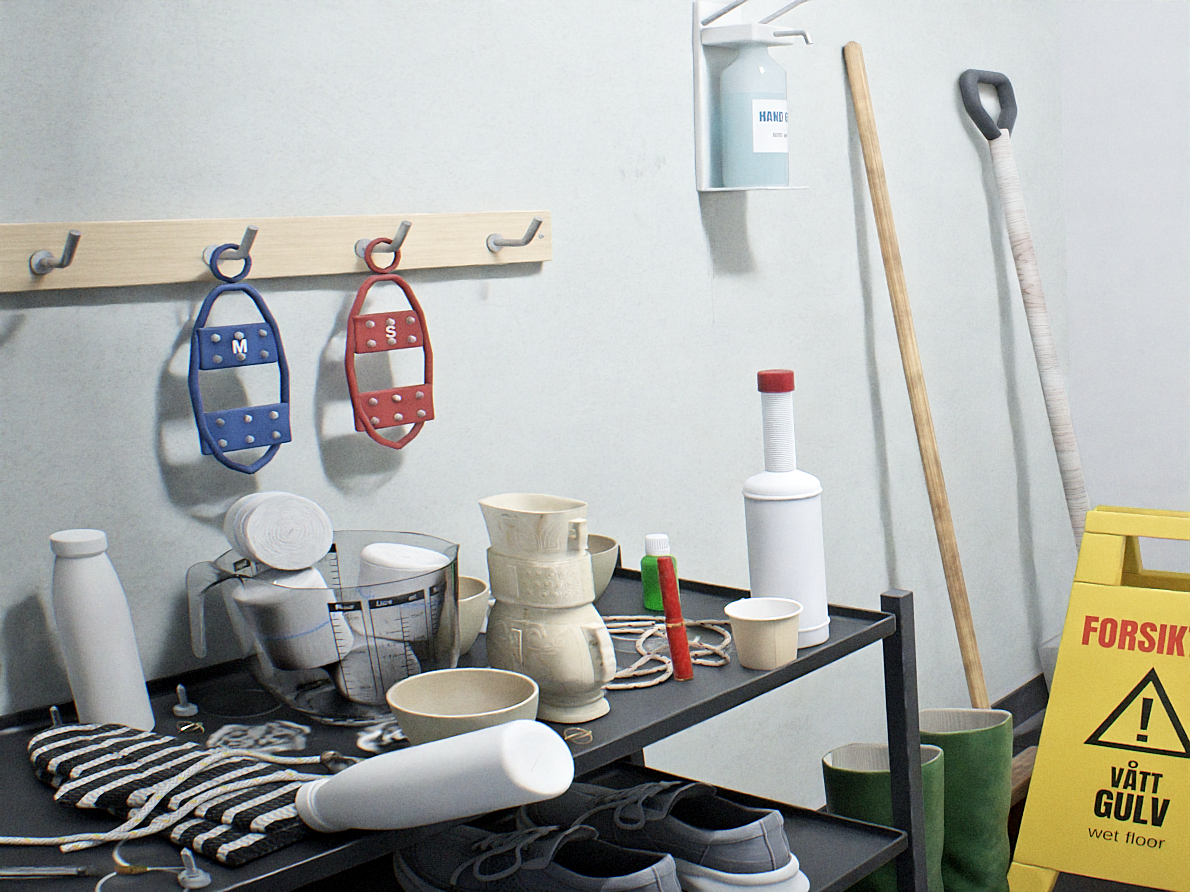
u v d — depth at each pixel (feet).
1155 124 7.447
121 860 2.080
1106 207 7.587
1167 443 7.422
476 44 4.196
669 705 3.215
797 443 5.552
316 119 3.675
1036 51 7.469
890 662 3.918
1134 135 7.506
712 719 4.980
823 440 5.706
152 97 3.222
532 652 3.051
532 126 4.398
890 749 3.924
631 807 3.663
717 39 5.031
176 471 3.219
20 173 2.895
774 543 3.688
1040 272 7.428
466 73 4.160
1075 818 5.005
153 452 3.167
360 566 3.148
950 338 6.610
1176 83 7.388
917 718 3.945
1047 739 5.178
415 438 3.925
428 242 3.955
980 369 6.847
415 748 2.281
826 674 5.632
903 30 6.338
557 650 3.035
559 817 3.741
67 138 3.009
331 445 3.660
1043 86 7.526
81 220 3.038
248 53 3.479
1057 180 7.634
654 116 4.904
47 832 2.143
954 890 4.607
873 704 5.921
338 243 3.674
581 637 3.064
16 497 2.815
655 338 4.867
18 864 1.981
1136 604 5.211
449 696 2.875
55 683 2.814
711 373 5.120
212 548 3.284
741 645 3.523
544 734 2.269
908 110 6.355
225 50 3.415
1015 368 7.158
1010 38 7.221
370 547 3.206
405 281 3.759
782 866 3.482
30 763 2.470
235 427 3.242
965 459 6.695
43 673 2.791
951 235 6.648
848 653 3.668
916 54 6.428
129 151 3.162
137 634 3.045
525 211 4.299
